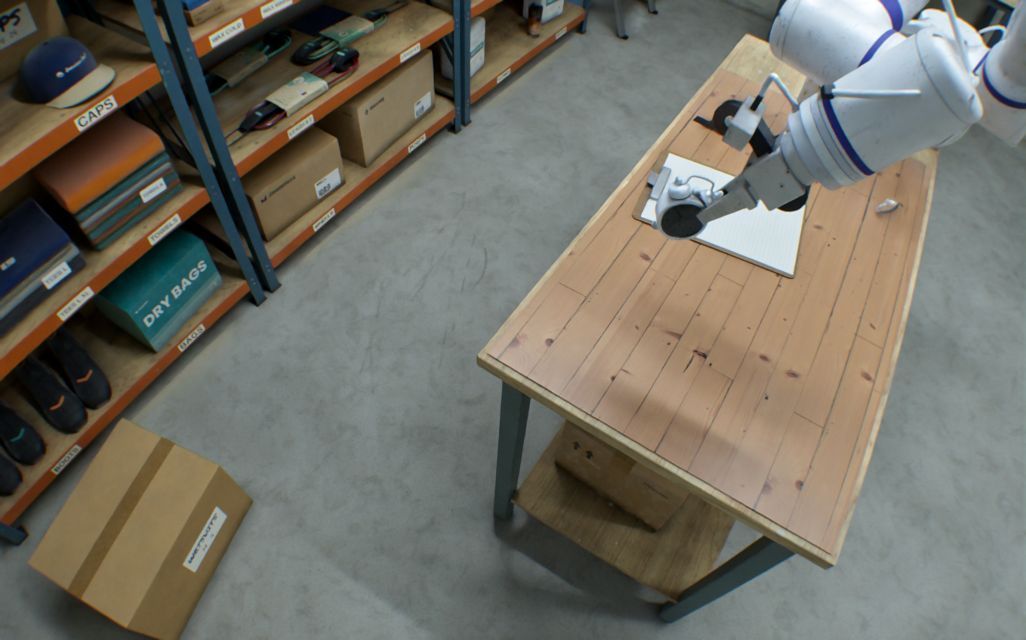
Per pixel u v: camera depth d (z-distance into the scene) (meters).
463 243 2.122
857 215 1.164
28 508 1.460
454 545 1.524
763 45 1.552
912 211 1.189
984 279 2.208
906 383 1.889
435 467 1.645
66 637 1.280
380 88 1.994
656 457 0.841
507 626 1.413
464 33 2.157
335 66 1.797
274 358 1.809
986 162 2.707
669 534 1.391
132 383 1.580
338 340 1.862
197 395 1.717
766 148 0.609
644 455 0.843
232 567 1.441
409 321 1.919
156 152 1.354
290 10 2.009
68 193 1.222
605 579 1.493
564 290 1.000
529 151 2.433
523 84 2.716
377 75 1.866
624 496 1.357
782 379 0.924
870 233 1.136
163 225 1.426
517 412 1.051
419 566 1.486
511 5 2.918
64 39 1.084
